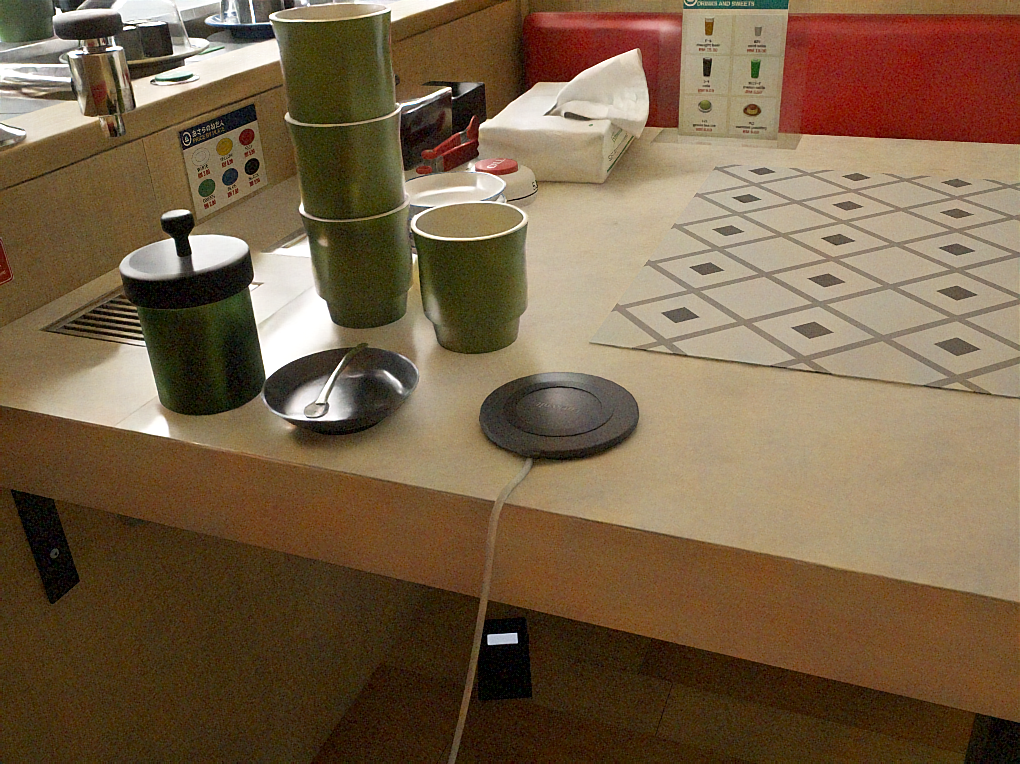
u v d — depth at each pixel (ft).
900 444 1.676
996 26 4.085
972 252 2.413
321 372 1.931
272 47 3.370
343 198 2.029
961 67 4.190
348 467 1.694
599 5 4.815
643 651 4.449
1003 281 2.249
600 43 4.713
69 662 2.649
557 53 4.817
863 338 2.027
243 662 3.429
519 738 4.044
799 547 1.444
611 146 3.104
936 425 1.724
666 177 3.097
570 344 2.077
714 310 2.183
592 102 3.178
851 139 3.386
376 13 1.904
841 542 1.450
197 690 3.202
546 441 1.687
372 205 2.052
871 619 1.421
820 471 1.616
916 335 2.027
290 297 2.376
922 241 2.494
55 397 1.974
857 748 3.920
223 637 3.297
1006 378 1.851
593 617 1.623
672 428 1.757
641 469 1.646
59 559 2.544
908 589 1.375
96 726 2.781
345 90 1.929
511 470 1.661
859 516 1.503
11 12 3.307
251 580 3.406
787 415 1.778
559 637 4.554
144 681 2.949
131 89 2.133
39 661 2.549
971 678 1.404
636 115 3.151
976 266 2.334
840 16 4.315
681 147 3.398
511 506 1.581
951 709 4.072
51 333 2.254
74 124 2.456
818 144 3.350
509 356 2.040
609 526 1.523
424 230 2.064
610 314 2.190
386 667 4.437
